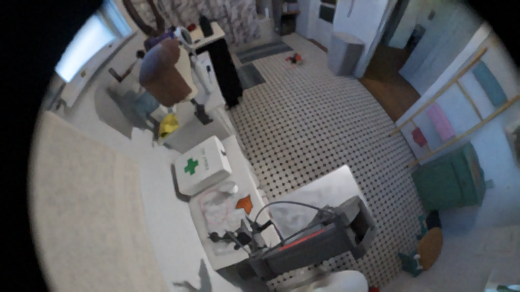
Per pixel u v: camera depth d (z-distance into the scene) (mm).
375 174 1296
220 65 909
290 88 1515
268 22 1384
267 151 1353
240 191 649
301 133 1385
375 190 1266
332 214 218
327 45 1667
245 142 1377
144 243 232
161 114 488
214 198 648
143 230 247
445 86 512
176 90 307
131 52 243
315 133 1384
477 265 343
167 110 511
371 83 1561
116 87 216
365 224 251
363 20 781
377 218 1214
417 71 1314
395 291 907
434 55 806
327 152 1343
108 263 108
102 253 103
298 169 1314
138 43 270
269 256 298
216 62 860
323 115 1428
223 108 859
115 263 126
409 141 1338
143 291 156
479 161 501
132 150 344
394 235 1174
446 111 686
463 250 605
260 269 309
